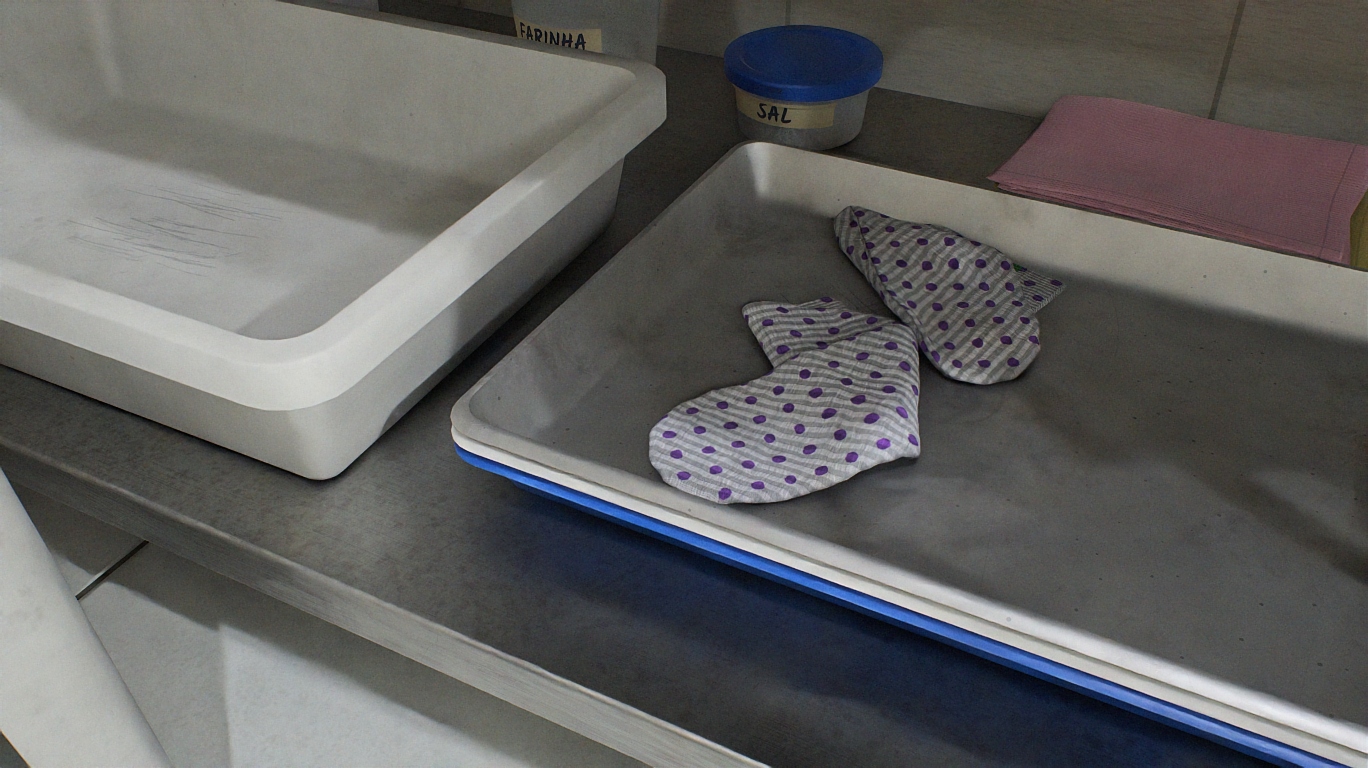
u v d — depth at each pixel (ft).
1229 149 2.543
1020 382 1.960
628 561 1.741
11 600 1.489
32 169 2.706
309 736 2.305
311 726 2.323
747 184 2.414
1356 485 1.756
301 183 2.637
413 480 1.885
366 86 2.653
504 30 3.361
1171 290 2.143
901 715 1.523
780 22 3.253
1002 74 3.044
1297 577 1.615
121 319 1.688
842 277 2.216
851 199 2.364
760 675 1.576
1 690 1.509
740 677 1.574
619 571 1.726
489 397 1.806
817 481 1.749
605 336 2.029
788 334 1.996
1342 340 2.033
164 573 2.648
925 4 3.040
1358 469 1.783
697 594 1.689
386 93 2.636
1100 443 1.837
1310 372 1.971
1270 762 1.444
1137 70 2.885
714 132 2.838
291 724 2.327
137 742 1.737
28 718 1.554
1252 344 2.034
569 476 1.679
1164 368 1.984
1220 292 2.109
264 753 2.276
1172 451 1.820
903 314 2.000
